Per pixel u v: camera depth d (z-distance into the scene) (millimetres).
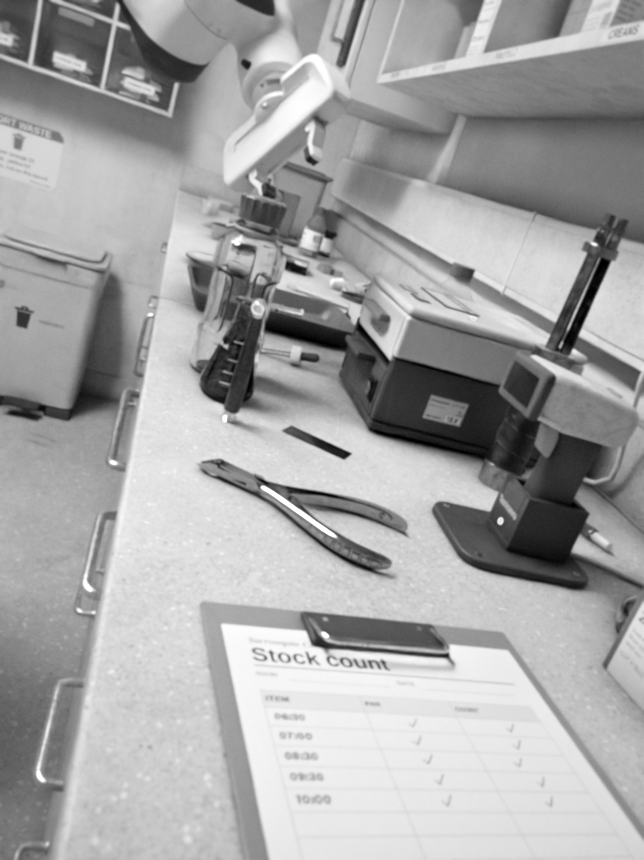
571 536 665
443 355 844
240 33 944
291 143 924
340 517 636
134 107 2672
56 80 2602
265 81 935
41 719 1464
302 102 888
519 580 632
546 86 1043
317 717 395
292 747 370
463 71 1141
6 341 2583
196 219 2162
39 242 2508
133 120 2688
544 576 641
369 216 2217
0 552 1906
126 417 2939
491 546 659
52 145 2677
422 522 680
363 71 1713
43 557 1941
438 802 368
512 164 1427
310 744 376
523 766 412
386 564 564
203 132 2740
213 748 359
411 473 788
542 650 539
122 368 3035
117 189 2768
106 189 2762
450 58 1641
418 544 635
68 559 1966
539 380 599
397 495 720
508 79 1085
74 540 2054
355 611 508
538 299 1140
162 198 2805
